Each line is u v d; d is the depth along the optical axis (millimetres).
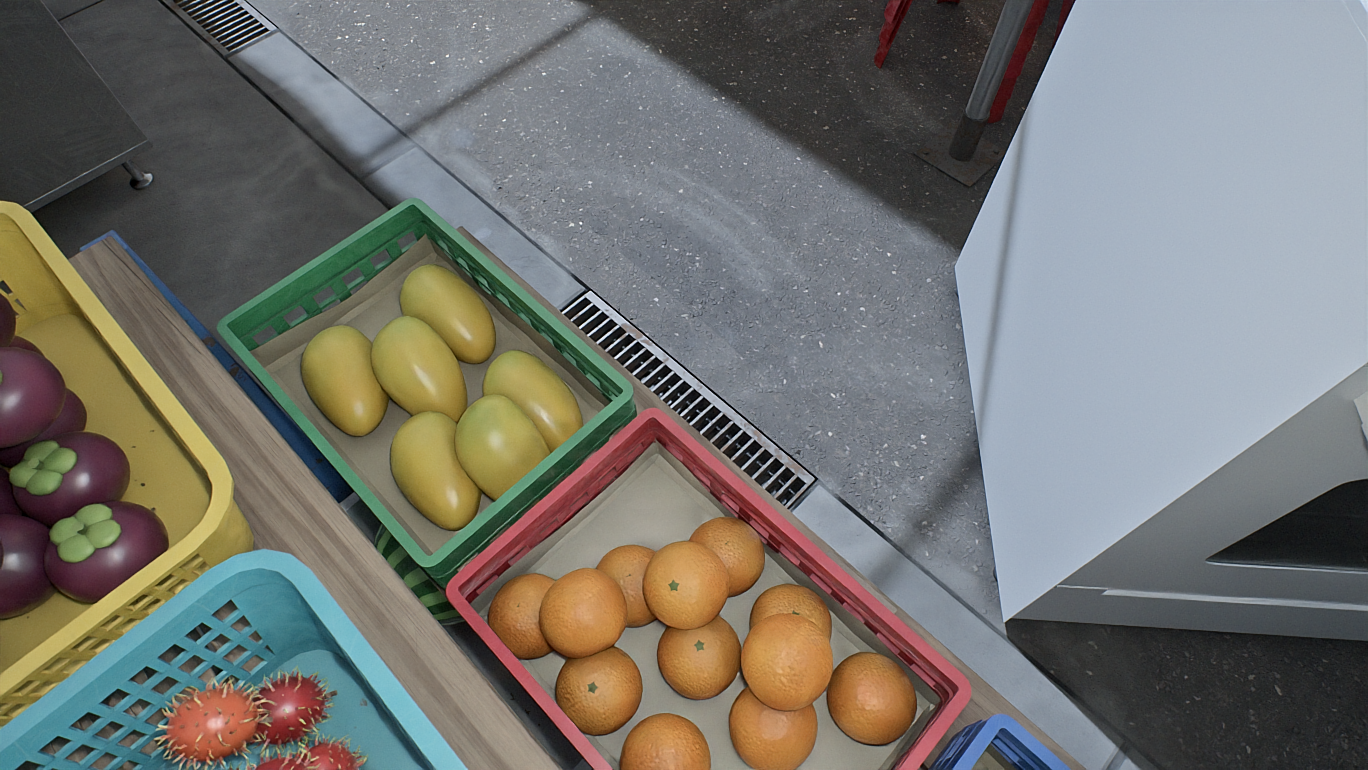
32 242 509
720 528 694
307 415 819
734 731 624
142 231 1684
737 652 653
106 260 617
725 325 1549
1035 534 1119
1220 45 753
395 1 2086
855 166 1767
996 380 1307
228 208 1716
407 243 1662
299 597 416
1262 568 954
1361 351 569
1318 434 666
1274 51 677
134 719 402
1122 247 917
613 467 797
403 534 658
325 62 1962
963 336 1532
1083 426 991
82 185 1754
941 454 1404
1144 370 856
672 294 1589
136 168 1724
